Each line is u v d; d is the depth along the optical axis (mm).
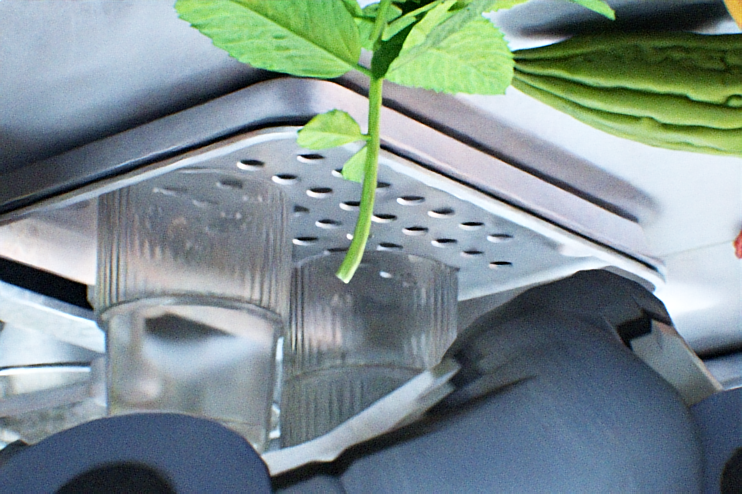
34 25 557
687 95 539
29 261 685
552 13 548
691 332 841
